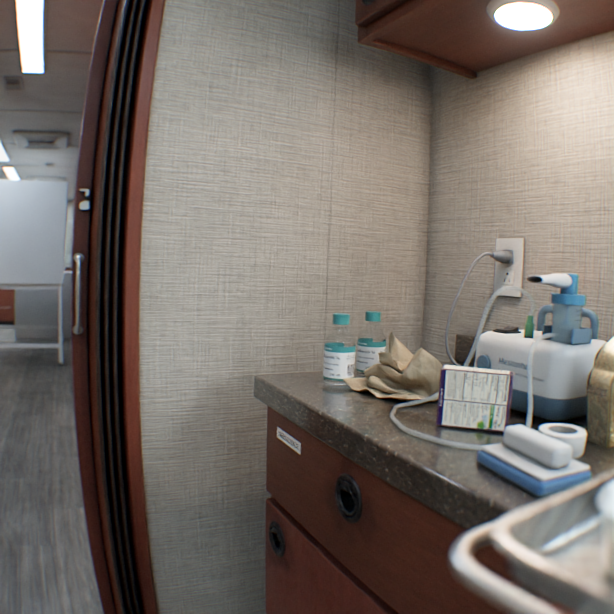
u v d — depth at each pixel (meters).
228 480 1.005
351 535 0.610
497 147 0.989
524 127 0.922
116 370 0.861
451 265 1.119
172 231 0.916
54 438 2.743
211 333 0.967
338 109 1.055
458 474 0.454
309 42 1.010
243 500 1.024
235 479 1.012
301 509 0.736
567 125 0.831
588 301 0.808
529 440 0.441
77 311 0.897
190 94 0.906
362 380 0.807
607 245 0.772
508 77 0.949
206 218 0.945
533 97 0.896
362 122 1.086
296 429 0.750
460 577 0.201
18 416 3.037
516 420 0.632
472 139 1.052
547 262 0.887
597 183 0.784
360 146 1.088
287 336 1.043
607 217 0.770
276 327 1.030
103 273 0.869
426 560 0.481
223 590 1.015
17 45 2.071
